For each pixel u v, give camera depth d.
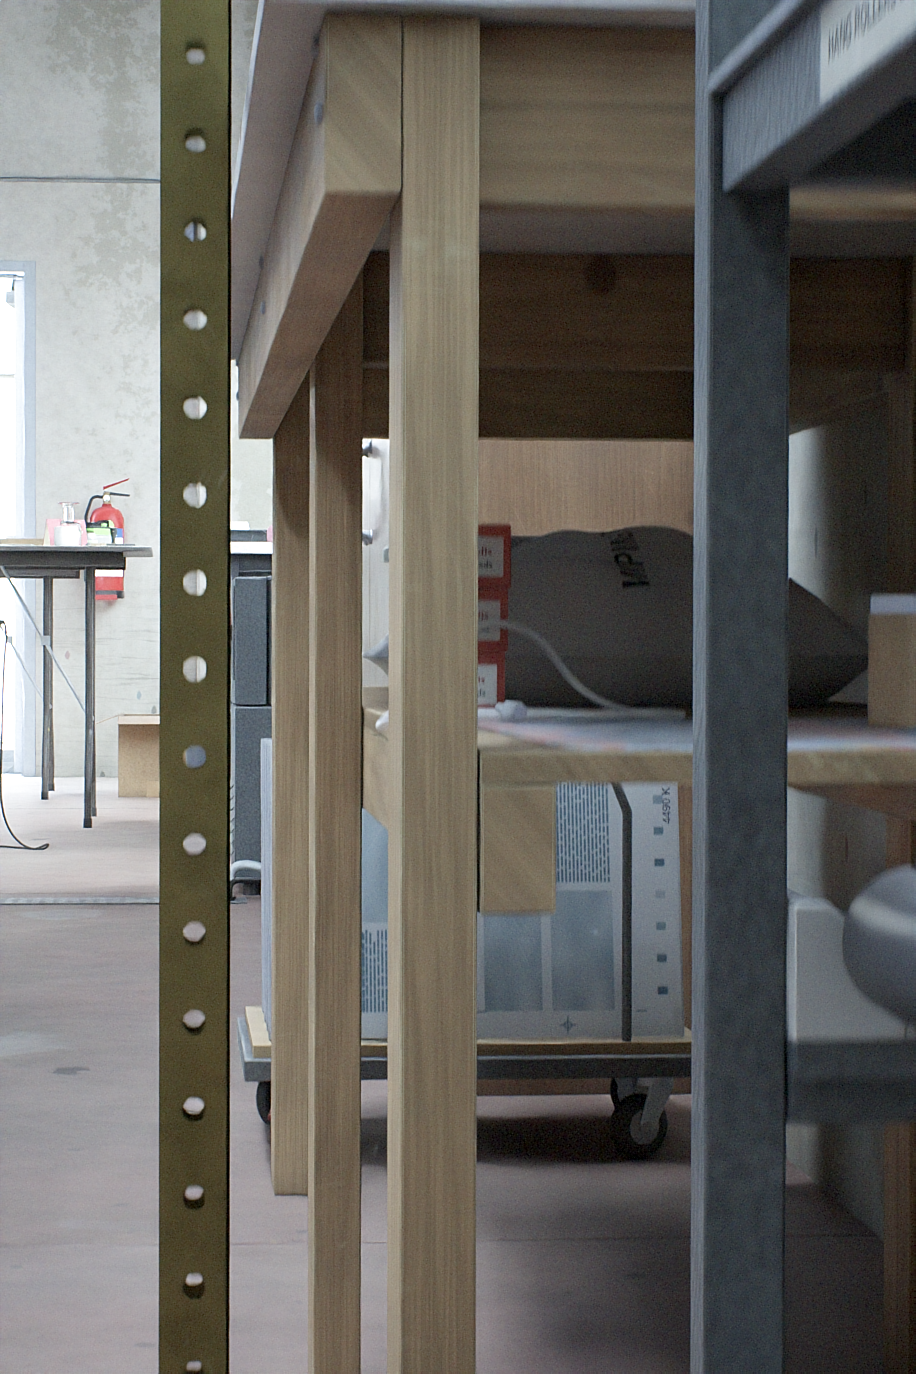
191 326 13.406
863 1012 1.121
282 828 3.414
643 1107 3.661
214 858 1.828
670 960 3.680
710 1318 1.131
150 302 13.389
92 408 13.375
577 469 4.159
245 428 3.300
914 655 1.913
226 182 1.823
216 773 1.827
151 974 5.637
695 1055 1.149
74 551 9.840
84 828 9.855
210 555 1.825
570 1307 2.855
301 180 1.805
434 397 1.545
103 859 8.505
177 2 1.819
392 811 1.602
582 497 4.160
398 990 1.558
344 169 1.539
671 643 2.496
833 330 2.535
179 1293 1.830
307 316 2.135
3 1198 3.398
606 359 2.520
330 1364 2.487
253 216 2.298
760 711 1.129
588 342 2.518
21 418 13.547
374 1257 3.082
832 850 3.421
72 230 13.356
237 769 7.316
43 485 13.361
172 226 1.820
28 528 13.347
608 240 2.433
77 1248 3.123
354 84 1.539
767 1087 1.131
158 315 13.393
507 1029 3.648
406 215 1.542
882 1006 1.071
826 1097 1.133
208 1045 1.829
